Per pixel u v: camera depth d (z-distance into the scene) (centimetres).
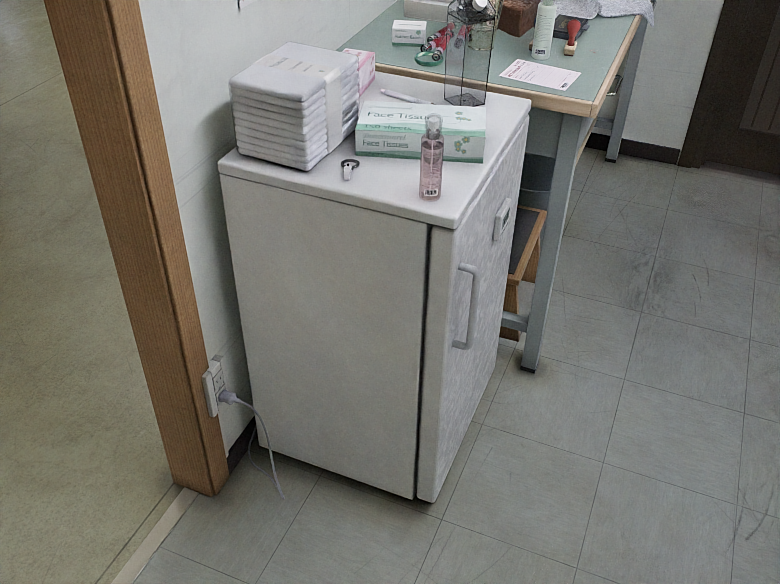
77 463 182.5
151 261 133.7
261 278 148.0
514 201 165.7
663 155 295.4
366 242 132.1
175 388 154.5
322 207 131.3
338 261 137.3
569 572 162.0
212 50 132.0
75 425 191.6
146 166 121.7
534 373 207.3
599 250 251.8
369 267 135.2
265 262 144.9
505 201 153.3
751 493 178.1
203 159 137.9
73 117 320.7
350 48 174.7
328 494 176.5
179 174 132.3
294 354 157.7
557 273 242.0
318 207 131.7
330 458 174.6
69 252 247.5
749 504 175.8
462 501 175.4
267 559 163.5
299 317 150.3
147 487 177.4
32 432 189.7
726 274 242.6
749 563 164.2
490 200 141.7
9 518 170.7
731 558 165.1
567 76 163.8
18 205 268.5
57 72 355.4
